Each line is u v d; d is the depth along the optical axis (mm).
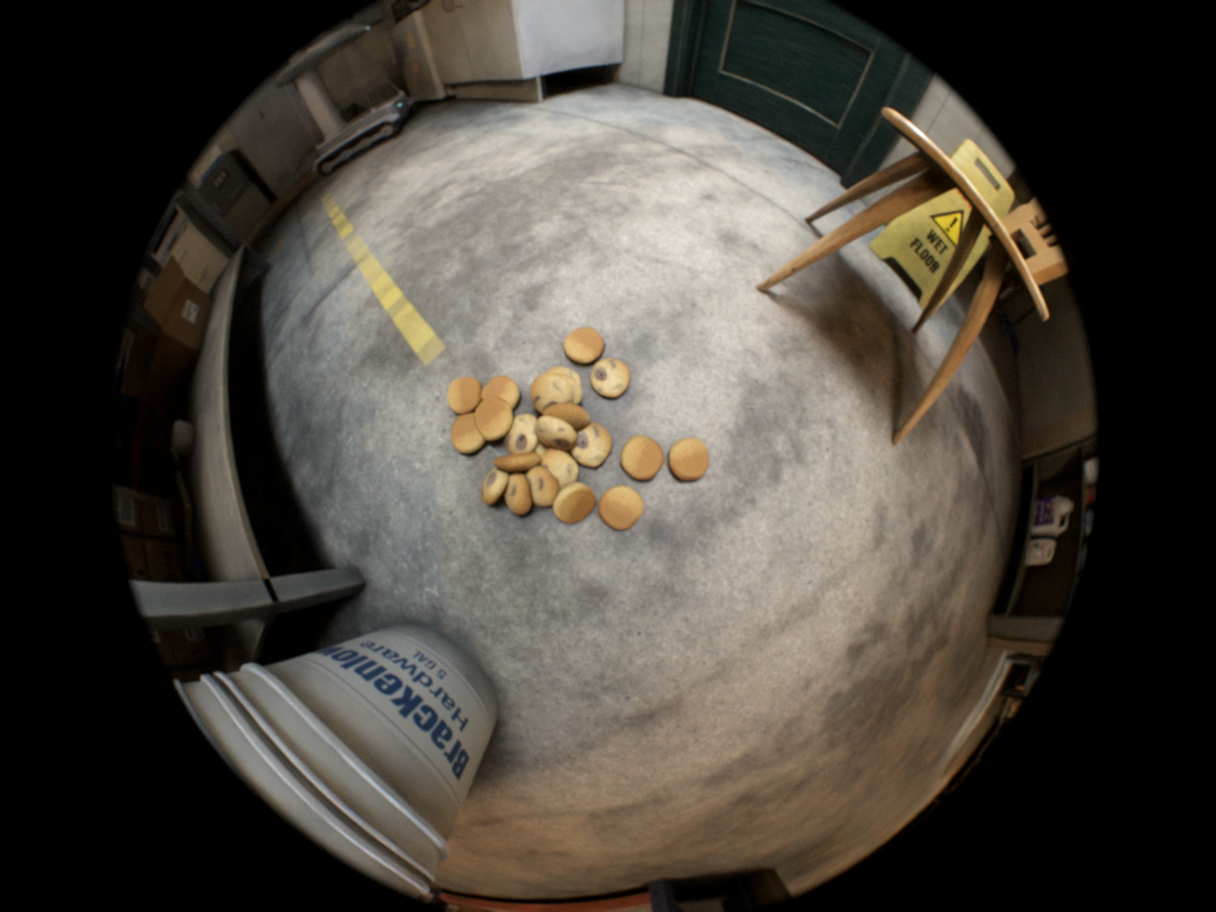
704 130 675
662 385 467
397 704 190
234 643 152
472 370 474
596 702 368
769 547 417
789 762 311
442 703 244
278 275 578
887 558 403
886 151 364
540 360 476
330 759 67
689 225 544
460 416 435
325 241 586
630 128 660
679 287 506
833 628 382
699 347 481
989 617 296
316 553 405
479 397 443
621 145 626
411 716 189
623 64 683
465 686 307
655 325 489
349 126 559
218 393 245
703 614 398
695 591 406
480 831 252
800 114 543
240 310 566
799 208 583
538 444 430
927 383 480
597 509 431
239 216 582
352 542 413
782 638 384
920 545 403
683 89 721
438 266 525
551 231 538
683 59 533
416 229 558
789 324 495
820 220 577
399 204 592
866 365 482
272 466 438
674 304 498
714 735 346
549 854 233
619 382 446
